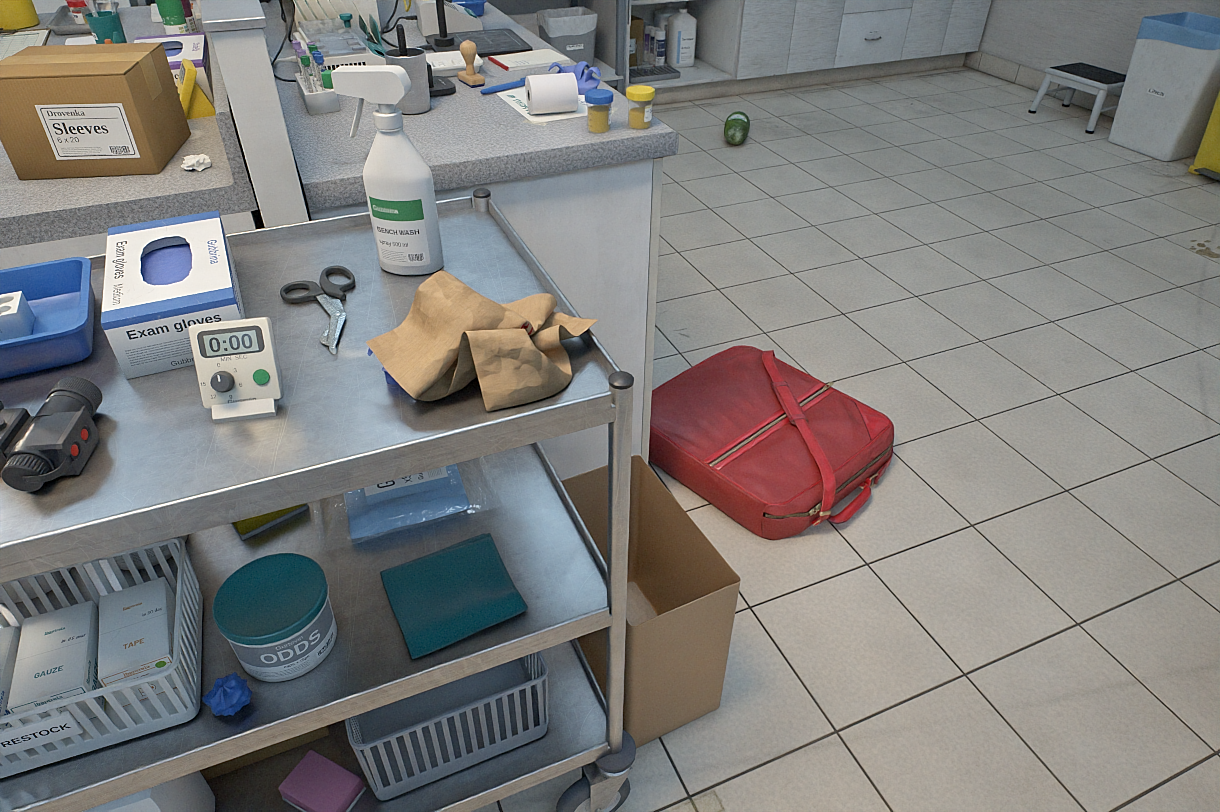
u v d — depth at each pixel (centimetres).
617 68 394.0
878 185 343.4
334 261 101.0
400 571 102.1
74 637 87.1
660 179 135.6
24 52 112.7
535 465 119.5
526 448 122.6
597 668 140.7
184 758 81.6
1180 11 377.2
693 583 141.1
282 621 86.0
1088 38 421.8
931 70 490.3
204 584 101.1
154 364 80.7
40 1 294.6
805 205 326.0
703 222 312.2
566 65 160.5
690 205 325.1
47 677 83.1
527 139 125.7
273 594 88.9
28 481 66.0
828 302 263.8
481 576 101.5
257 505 67.5
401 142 89.4
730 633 131.6
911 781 135.1
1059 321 254.9
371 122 131.8
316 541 107.1
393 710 121.3
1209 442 207.2
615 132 128.7
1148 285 274.4
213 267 85.3
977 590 167.9
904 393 223.5
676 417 196.2
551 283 93.3
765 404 201.1
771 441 190.0
